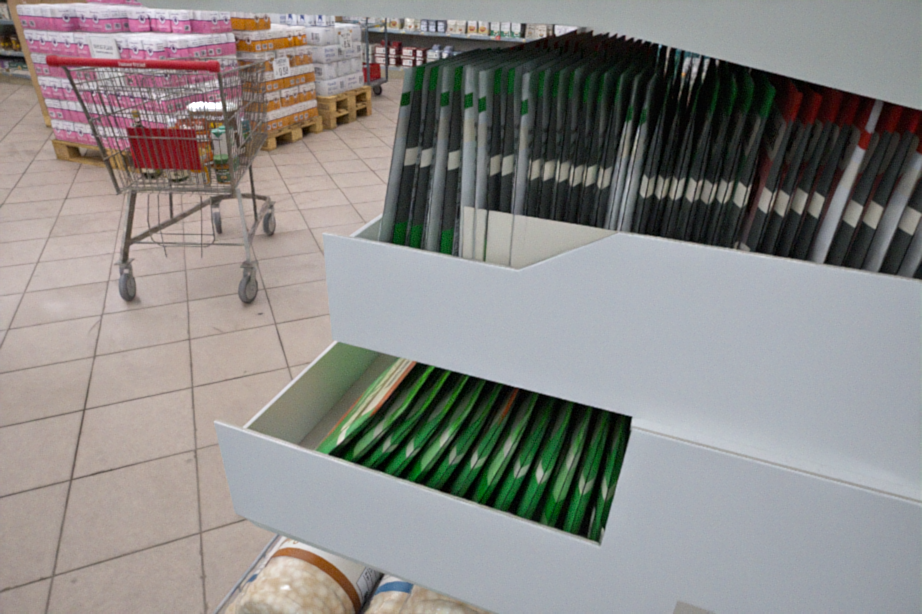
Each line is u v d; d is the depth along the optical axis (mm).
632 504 267
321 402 475
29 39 3965
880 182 208
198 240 3158
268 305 2570
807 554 245
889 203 211
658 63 333
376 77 6946
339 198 3820
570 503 316
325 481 344
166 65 2069
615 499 269
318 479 345
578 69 236
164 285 2699
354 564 548
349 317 290
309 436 462
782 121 222
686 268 217
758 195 231
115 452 1766
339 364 491
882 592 240
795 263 203
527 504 312
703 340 228
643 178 237
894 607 241
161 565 1438
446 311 267
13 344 2245
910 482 224
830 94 212
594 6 201
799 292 207
